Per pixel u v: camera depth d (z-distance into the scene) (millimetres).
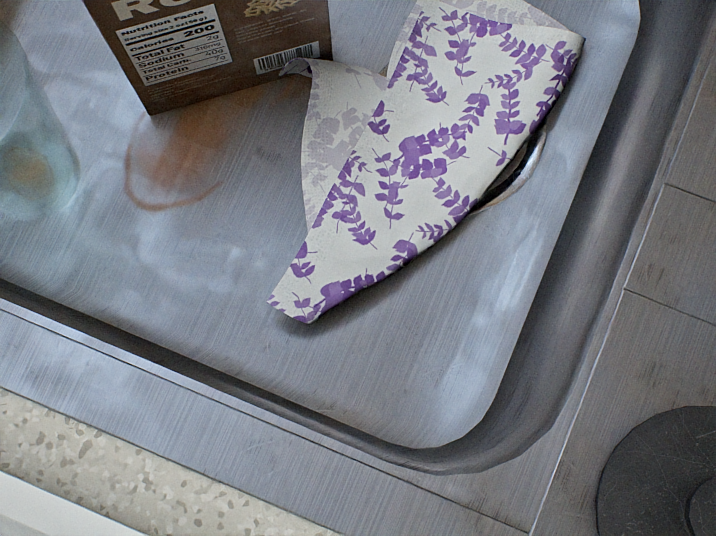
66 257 674
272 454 462
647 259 476
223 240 675
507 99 672
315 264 647
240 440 463
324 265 647
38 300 655
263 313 666
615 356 468
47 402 467
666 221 479
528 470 459
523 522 455
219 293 669
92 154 687
